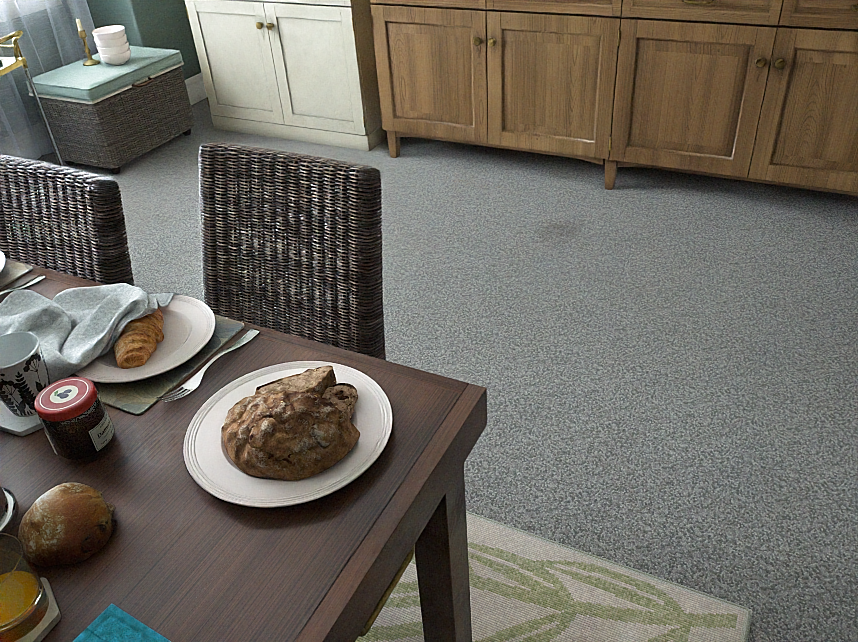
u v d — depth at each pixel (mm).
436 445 983
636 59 2866
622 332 2408
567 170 3423
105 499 940
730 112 2813
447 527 1135
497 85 3172
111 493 948
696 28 2706
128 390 1106
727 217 2978
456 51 3173
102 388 1114
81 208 1491
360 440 974
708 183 3231
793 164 2818
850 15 2482
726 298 2526
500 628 1587
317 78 3647
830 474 1880
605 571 1685
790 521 1771
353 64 3504
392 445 987
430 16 3139
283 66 3690
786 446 1965
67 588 836
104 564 859
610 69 2923
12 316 1219
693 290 2577
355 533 874
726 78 2753
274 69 3724
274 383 1037
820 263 2667
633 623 1578
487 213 3128
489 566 1714
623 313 2492
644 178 3308
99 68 3647
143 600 817
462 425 1011
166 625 791
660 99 2901
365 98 3615
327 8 3405
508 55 3083
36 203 1475
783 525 1763
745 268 2670
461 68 3205
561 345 2372
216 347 1180
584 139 3137
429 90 3332
